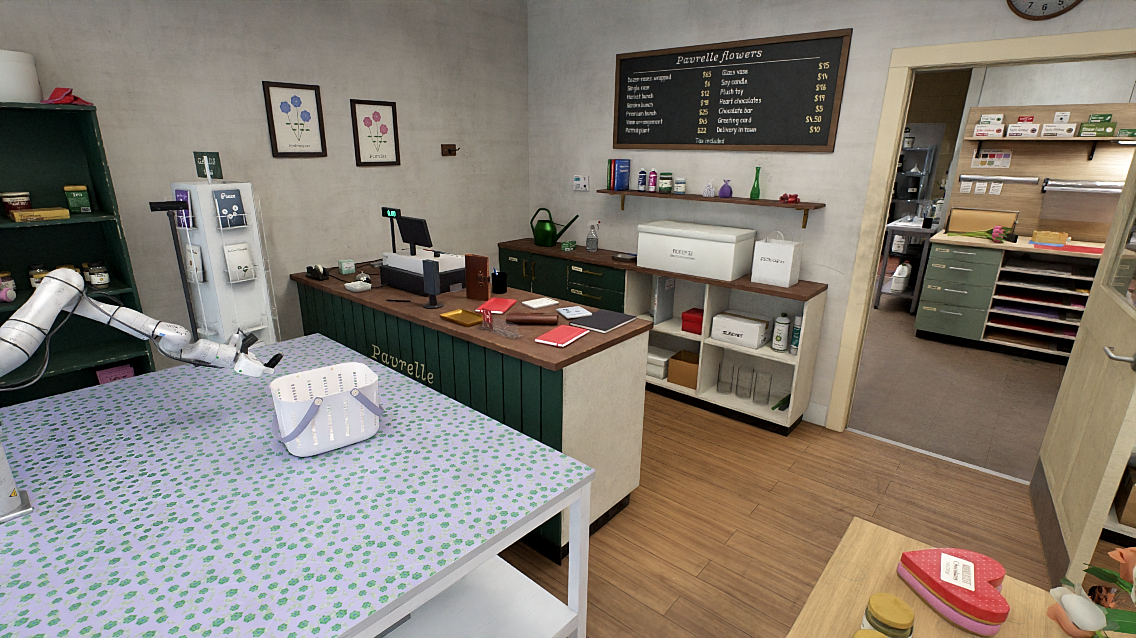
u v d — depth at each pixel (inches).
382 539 53.83
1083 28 93.53
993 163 197.21
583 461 89.96
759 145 131.55
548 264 166.42
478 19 155.13
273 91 119.19
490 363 90.76
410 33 140.61
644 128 150.64
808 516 104.13
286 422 65.21
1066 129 178.62
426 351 102.24
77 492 60.51
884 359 181.25
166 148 107.36
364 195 140.38
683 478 115.58
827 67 119.00
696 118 140.49
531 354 82.19
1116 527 95.99
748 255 135.84
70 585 47.91
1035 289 192.99
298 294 132.90
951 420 141.25
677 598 85.02
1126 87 173.32
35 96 85.89
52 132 94.50
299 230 129.91
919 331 202.03
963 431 135.84
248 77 115.38
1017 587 47.94
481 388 93.89
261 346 103.88
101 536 53.85
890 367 174.74
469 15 152.65
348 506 58.64
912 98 327.94
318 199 131.76
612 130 157.92
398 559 51.27
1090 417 87.51
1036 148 189.01
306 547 52.67
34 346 59.26
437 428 74.79
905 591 47.39
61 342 101.19
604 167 162.55
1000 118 188.70
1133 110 172.51
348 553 51.96
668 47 141.56
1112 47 91.46
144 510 57.68
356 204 139.26
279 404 64.84
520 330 92.66
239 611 45.44
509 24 163.67
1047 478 101.26
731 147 135.99
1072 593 29.29
